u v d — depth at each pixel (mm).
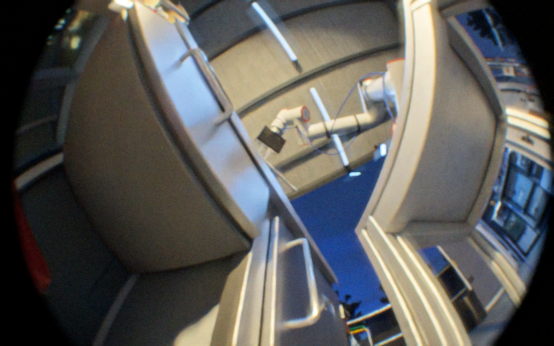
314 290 167
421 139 116
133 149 141
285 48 1652
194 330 112
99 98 106
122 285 250
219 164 185
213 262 238
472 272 615
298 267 263
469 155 150
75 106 96
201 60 179
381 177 178
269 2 1477
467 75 94
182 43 202
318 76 2014
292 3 1490
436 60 77
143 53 105
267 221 283
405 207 141
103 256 238
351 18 1548
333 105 2177
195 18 1506
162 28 136
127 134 133
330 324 238
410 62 115
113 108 117
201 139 168
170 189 161
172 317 137
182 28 203
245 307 118
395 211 143
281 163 2406
